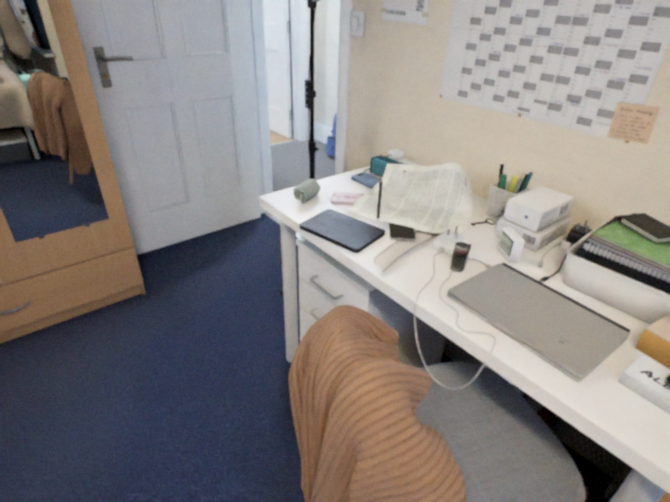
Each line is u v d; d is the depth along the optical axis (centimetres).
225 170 251.8
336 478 69.7
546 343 80.3
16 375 164.8
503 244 108.7
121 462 136.5
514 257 105.9
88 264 183.7
